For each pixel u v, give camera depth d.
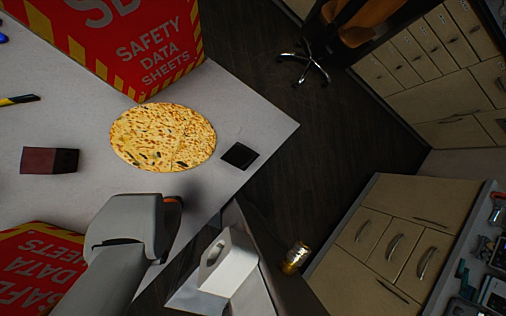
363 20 0.779
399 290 0.870
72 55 0.202
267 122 0.490
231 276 0.166
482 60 1.009
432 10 0.923
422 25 1.000
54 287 0.240
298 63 1.432
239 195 0.548
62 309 0.133
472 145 1.607
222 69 0.446
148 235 0.188
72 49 0.197
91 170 0.355
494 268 0.867
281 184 1.381
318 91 1.502
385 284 0.929
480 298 0.838
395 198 1.270
